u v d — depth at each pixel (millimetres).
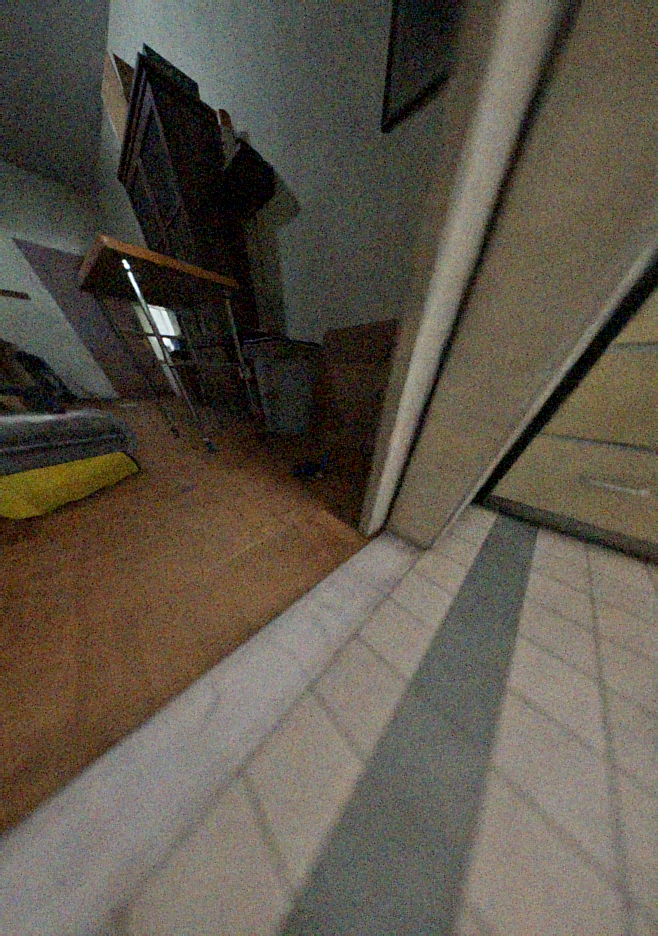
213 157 1068
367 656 312
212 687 275
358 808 202
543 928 159
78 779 211
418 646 325
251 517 613
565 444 459
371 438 1117
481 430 303
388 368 978
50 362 2792
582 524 545
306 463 921
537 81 164
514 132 175
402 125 677
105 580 417
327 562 469
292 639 327
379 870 177
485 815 200
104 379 3188
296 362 1194
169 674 289
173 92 908
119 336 1021
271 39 783
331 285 1089
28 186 2152
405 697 273
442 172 170
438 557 489
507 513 658
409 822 196
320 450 1187
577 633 347
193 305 1067
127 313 3012
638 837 192
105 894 165
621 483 431
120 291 890
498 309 233
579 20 142
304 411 1415
